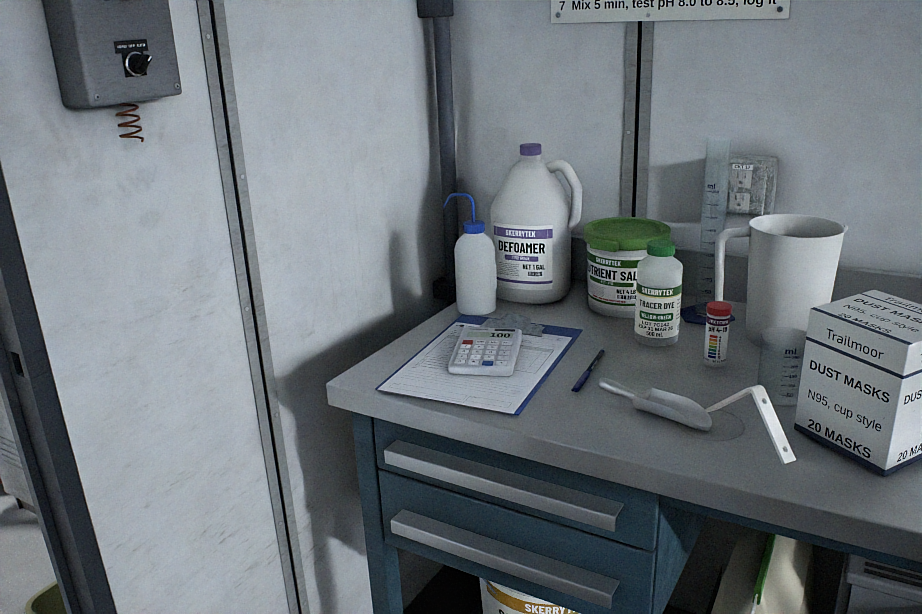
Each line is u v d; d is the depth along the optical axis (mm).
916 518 806
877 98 1217
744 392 953
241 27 1141
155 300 1083
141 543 1123
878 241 1286
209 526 1240
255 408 1294
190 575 1218
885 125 1224
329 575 1551
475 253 1361
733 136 1353
